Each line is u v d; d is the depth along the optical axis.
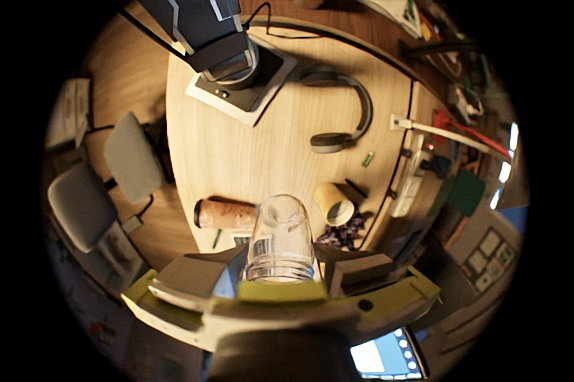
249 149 0.320
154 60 0.495
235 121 0.284
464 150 1.113
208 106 0.256
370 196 0.438
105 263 0.779
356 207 0.435
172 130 0.263
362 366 0.135
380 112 0.303
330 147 0.268
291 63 0.227
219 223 0.323
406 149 0.349
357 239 0.546
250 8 0.133
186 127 0.268
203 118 0.267
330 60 0.232
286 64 0.227
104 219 0.367
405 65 0.211
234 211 0.340
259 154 0.329
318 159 0.353
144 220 1.162
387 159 0.377
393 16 0.108
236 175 0.346
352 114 0.303
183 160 0.304
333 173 0.378
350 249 0.454
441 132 0.168
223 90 0.227
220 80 0.165
